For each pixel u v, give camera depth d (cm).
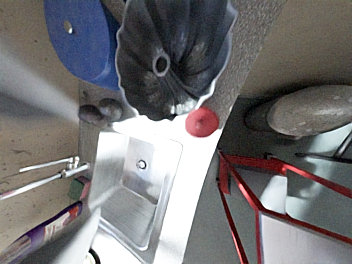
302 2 32.6
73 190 51.5
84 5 28.8
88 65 31.4
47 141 44.8
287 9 33.9
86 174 52.9
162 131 35.6
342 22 37.1
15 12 35.3
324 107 59.8
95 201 57.2
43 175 47.7
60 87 43.4
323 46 44.2
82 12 29.2
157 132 36.4
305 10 34.1
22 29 36.2
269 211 36.6
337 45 43.9
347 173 89.3
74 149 52.9
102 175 55.7
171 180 36.4
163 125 35.2
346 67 54.2
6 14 34.5
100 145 48.8
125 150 64.1
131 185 67.1
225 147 109.3
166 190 37.9
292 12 34.5
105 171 56.4
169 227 39.6
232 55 26.5
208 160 31.3
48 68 40.4
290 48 44.9
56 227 49.1
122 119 41.4
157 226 41.2
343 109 58.9
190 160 33.3
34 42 37.8
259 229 37.0
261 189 77.5
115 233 49.8
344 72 57.4
